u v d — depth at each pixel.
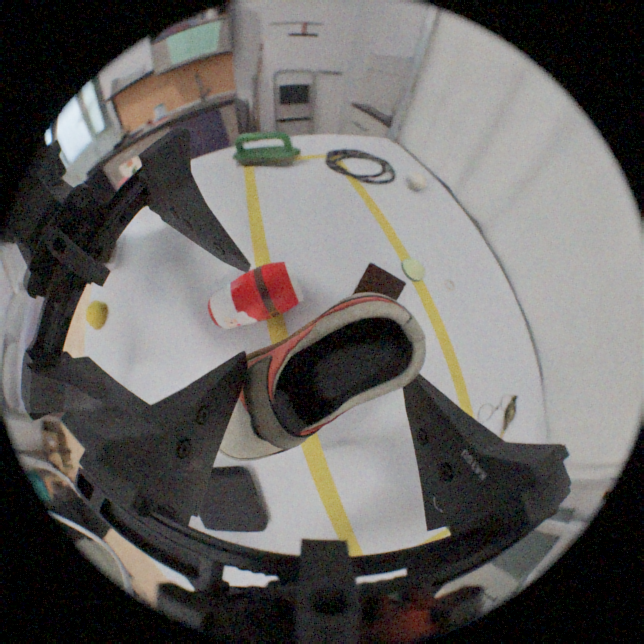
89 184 0.601
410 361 0.073
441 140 0.342
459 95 0.188
